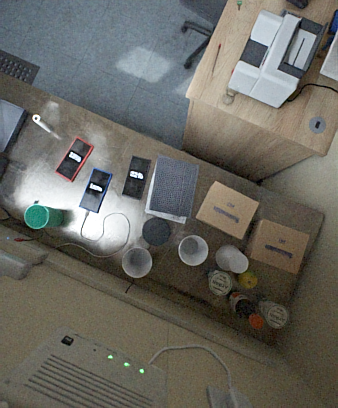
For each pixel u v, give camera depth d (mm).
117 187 751
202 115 1061
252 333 730
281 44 794
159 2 1736
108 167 755
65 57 1705
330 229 728
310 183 963
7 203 745
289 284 740
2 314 345
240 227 683
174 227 746
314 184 930
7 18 1717
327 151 929
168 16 1731
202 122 1125
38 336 332
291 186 1123
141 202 749
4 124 756
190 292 735
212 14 1255
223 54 947
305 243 682
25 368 235
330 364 535
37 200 742
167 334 510
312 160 1031
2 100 747
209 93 937
